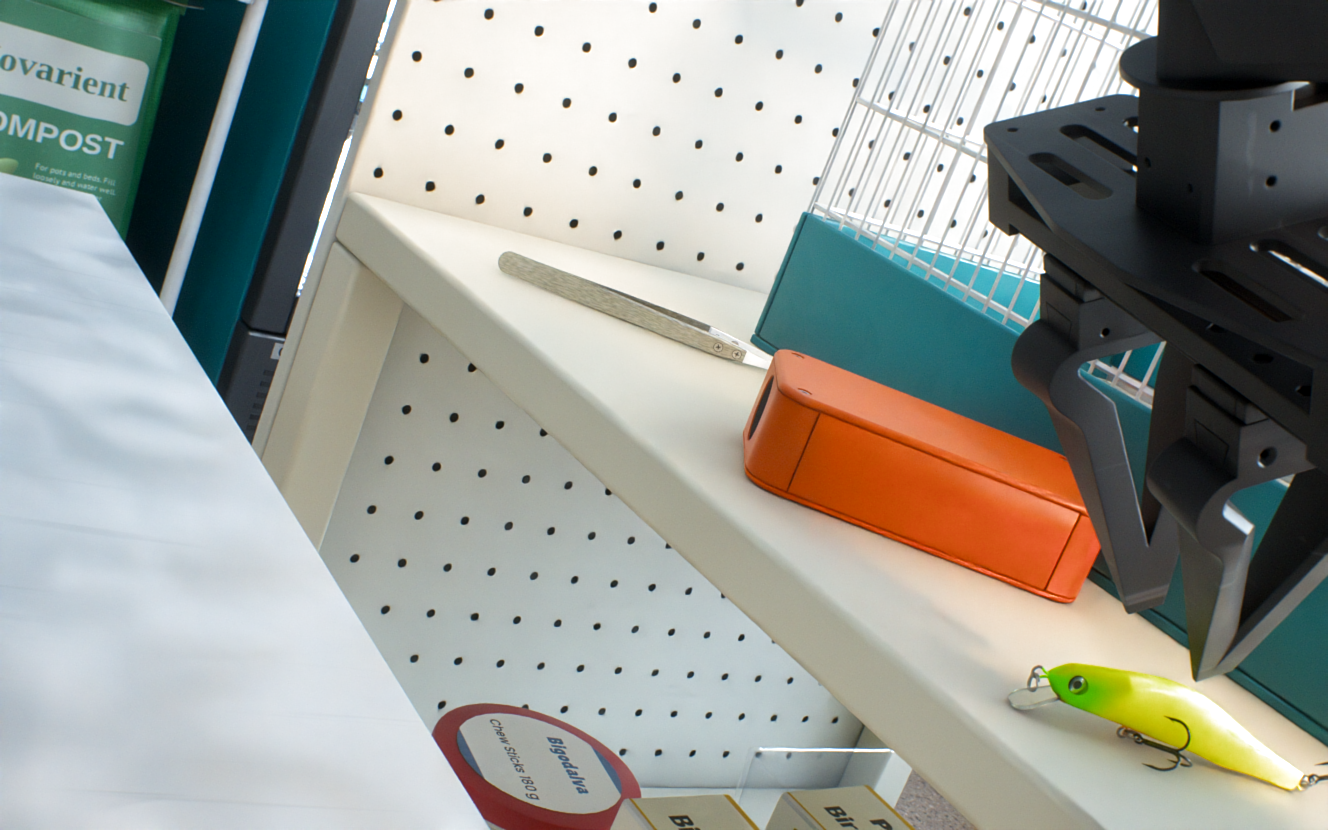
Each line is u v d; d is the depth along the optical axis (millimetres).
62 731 309
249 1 2073
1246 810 424
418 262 652
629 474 531
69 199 634
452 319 627
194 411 481
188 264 2390
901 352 654
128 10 2118
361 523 784
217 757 320
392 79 698
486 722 725
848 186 853
